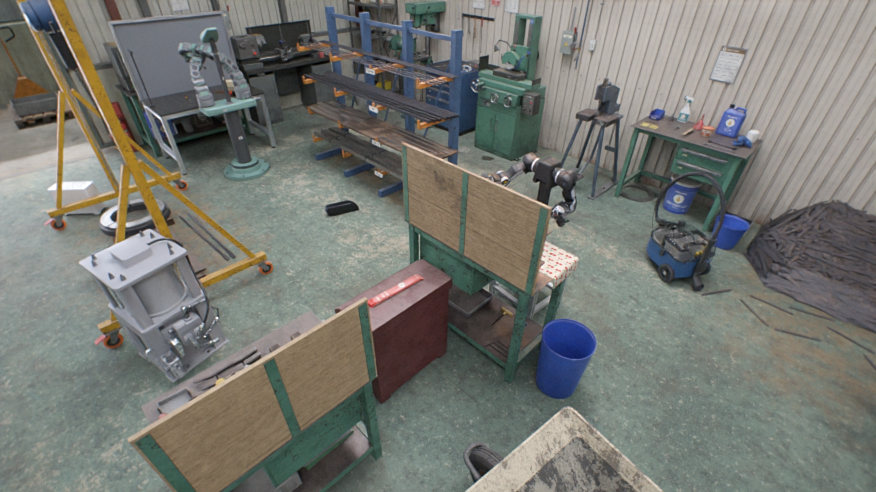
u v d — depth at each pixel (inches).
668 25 166.95
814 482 90.36
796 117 150.73
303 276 143.47
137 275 92.24
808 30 138.92
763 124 158.57
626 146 200.60
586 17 188.11
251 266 147.32
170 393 73.42
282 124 256.66
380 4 265.83
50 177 198.40
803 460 94.27
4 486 87.16
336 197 186.42
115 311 102.48
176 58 201.55
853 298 129.90
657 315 130.76
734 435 99.03
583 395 107.57
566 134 221.70
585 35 192.10
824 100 143.42
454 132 162.37
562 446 72.40
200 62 178.55
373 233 164.52
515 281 90.49
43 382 107.99
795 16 139.68
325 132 212.50
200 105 178.95
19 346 117.23
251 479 82.76
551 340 108.74
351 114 195.12
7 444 94.54
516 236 84.45
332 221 170.95
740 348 120.41
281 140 236.83
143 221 157.94
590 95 202.48
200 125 233.74
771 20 144.58
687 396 107.51
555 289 105.36
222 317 127.59
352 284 140.59
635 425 100.95
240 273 144.21
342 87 180.50
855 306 129.15
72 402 103.55
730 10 151.21
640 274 146.68
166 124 186.58
